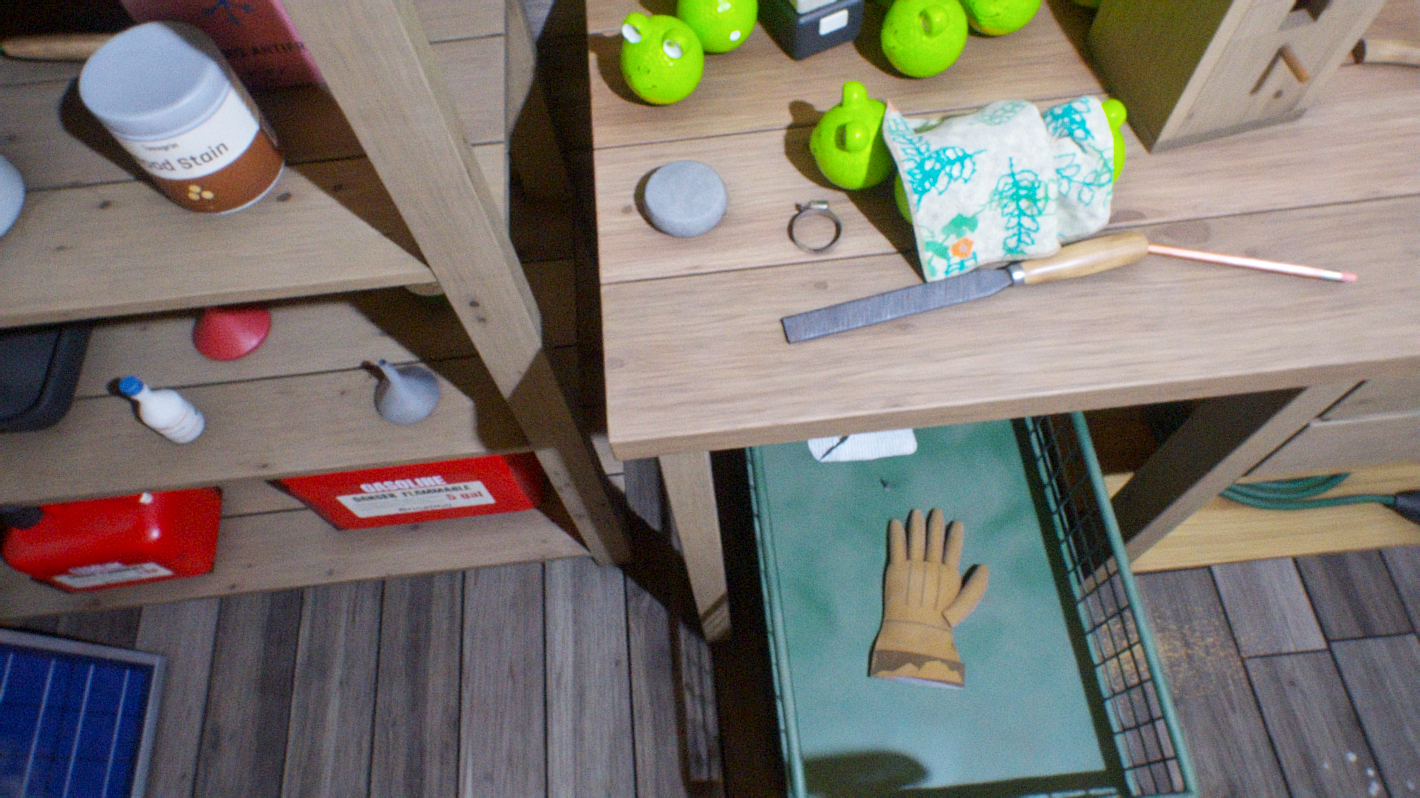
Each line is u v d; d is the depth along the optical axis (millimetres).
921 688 1218
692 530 1018
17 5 975
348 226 826
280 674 1549
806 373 738
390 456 1143
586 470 1222
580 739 1480
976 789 1162
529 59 1082
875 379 733
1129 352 732
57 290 810
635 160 844
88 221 842
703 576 1184
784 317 762
